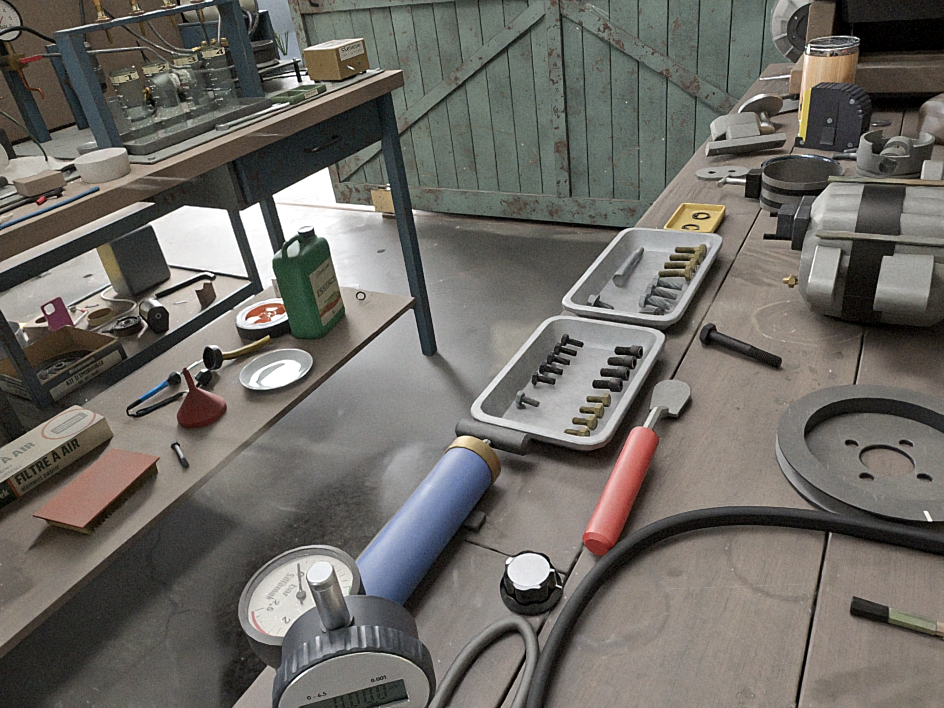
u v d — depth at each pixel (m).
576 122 2.889
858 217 0.572
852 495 0.439
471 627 0.413
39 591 1.380
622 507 0.451
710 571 0.425
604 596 0.419
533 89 2.907
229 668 1.437
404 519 0.440
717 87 2.558
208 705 1.372
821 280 0.566
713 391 0.575
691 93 2.615
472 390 2.170
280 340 2.131
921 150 0.844
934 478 0.460
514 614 0.417
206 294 2.444
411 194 3.466
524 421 0.570
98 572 1.426
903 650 0.368
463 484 0.469
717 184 0.905
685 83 2.592
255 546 1.721
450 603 0.428
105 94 1.913
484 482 0.484
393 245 3.241
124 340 2.302
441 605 0.429
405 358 2.380
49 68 1.778
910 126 1.067
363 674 0.255
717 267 0.758
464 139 3.188
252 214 3.873
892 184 0.585
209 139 1.479
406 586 0.415
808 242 0.599
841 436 0.505
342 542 1.695
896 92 1.113
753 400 0.558
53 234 1.187
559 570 0.441
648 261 0.787
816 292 0.567
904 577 0.405
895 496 0.451
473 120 3.116
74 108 1.719
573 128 2.909
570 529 0.468
